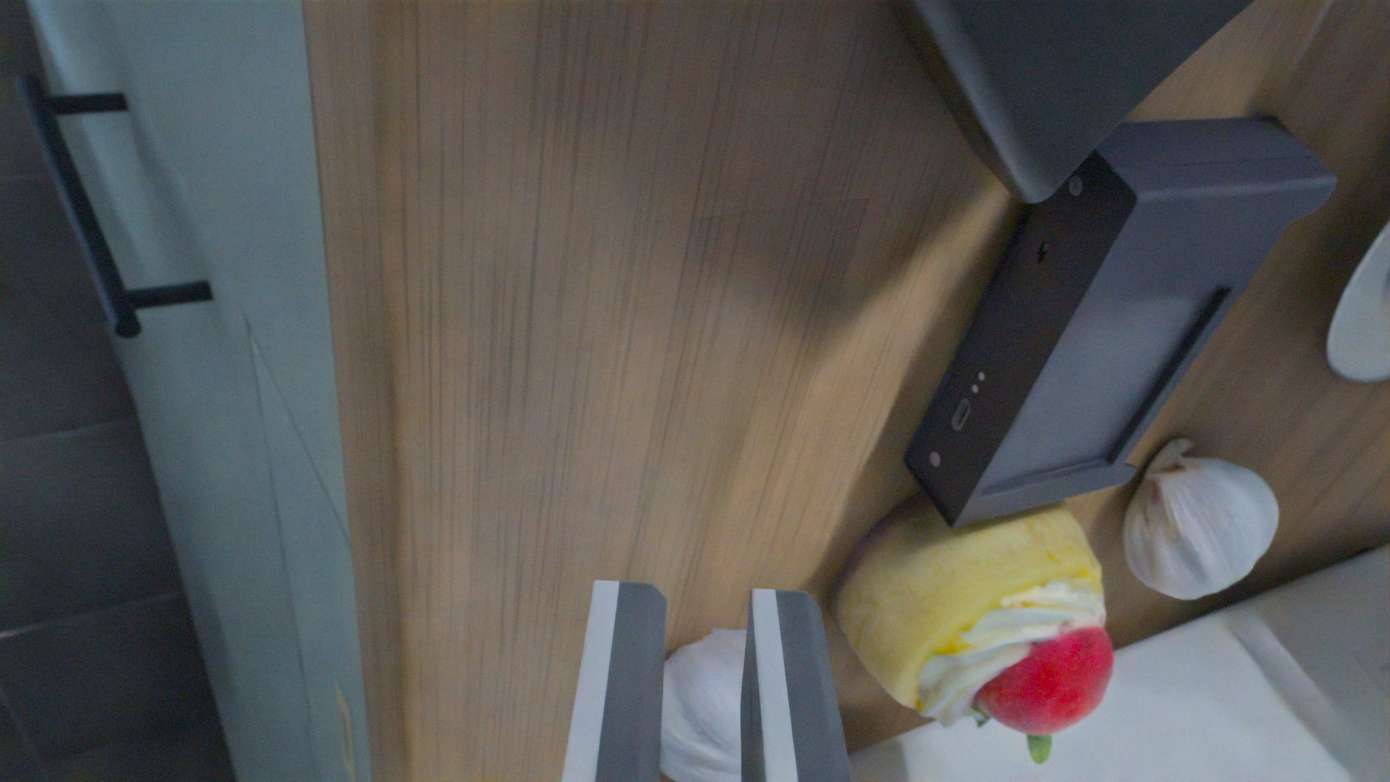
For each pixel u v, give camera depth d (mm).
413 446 228
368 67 170
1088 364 285
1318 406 448
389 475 236
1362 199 339
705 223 221
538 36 175
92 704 1595
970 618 334
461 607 276
